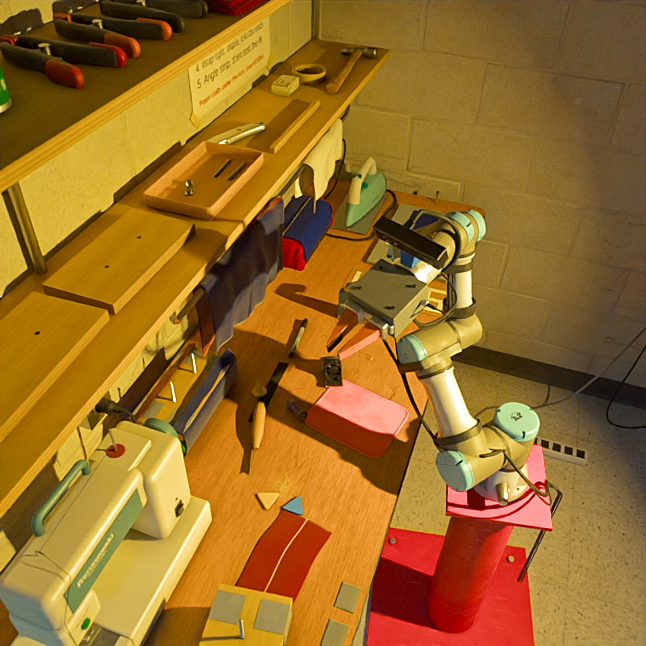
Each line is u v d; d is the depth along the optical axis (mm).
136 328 913
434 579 1720
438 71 1932
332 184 2221
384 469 1316
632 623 1823
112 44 811
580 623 1819
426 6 1832
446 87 1954
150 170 1267
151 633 1055
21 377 809
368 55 1792
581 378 2465
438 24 1849
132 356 884
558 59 1800
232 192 1184
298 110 1515
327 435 1377
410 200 2151
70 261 998
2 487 708
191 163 1286
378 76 2005
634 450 2295
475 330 1255
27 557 867
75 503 932
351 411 1430
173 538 1108
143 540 1104
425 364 1194
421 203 2138
